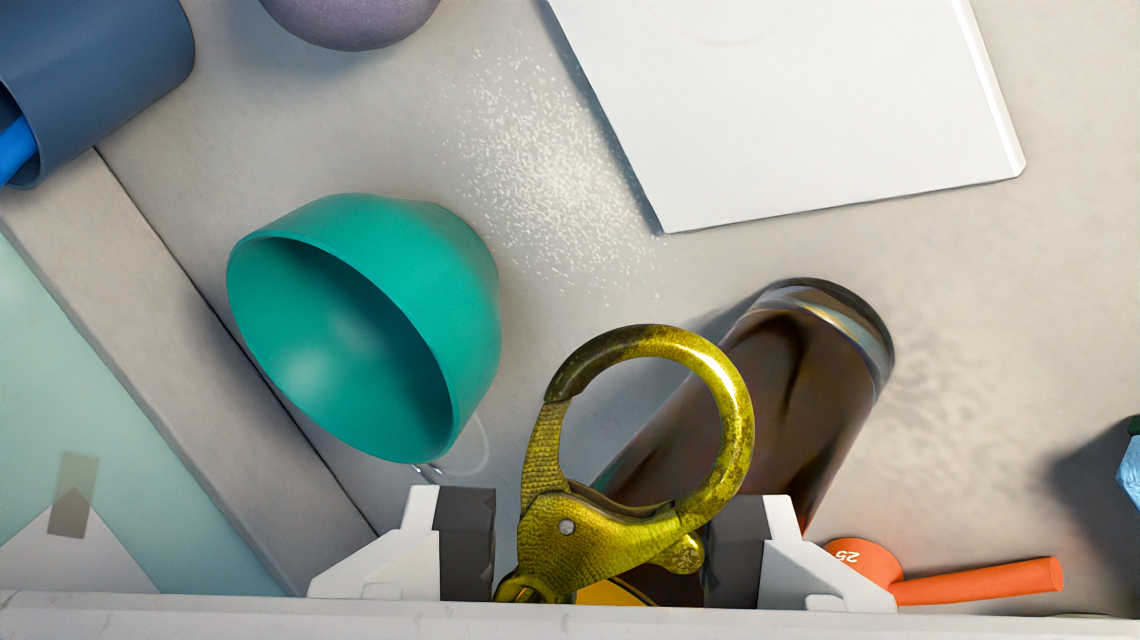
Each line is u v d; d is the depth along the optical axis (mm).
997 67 347
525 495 212
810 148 387
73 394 622
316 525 695
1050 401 410
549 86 439
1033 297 388
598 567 211
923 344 423
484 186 490
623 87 411
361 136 510
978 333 408
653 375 507
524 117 455
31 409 607
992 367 414
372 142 509
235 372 667
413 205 487
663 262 464
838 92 370
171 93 562
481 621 170
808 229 418
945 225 389
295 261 523
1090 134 345
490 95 457
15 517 598
